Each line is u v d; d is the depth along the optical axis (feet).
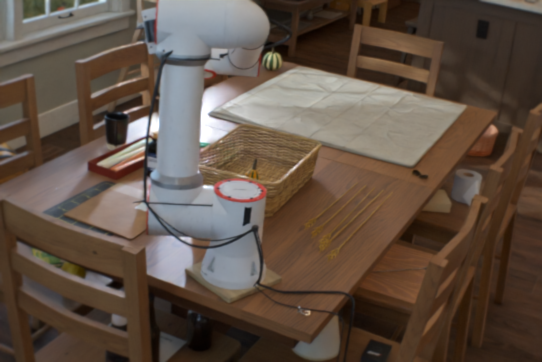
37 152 8.477
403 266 8.610
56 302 7.367
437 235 9.714
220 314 6.161
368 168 8.388
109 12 15.854
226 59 6.664
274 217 7.166
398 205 7.634
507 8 15.795
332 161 8.468
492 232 9.333
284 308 5.851
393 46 11.562
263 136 8.183
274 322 5.693
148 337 5.588
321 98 10.246
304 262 6.489
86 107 8.957
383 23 26.188
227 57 6.663
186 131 5.582
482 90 16.628
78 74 8.836
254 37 5.461
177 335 7.103
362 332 7.415
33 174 7.497
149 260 6.284
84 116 8.994
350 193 7.780
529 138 8.761
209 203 5.756
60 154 14.154
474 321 9.822
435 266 5.389
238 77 10.840
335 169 8.281
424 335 6.033
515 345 10.033
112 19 15.599
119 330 5.703
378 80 20.125
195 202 5.747
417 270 8.557
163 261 6.292
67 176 7.529
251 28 5.398
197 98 5.557
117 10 15.902
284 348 7.081
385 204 7.627
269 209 7.090
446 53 16.719
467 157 15.883
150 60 9.883
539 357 9.825
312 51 22.049
